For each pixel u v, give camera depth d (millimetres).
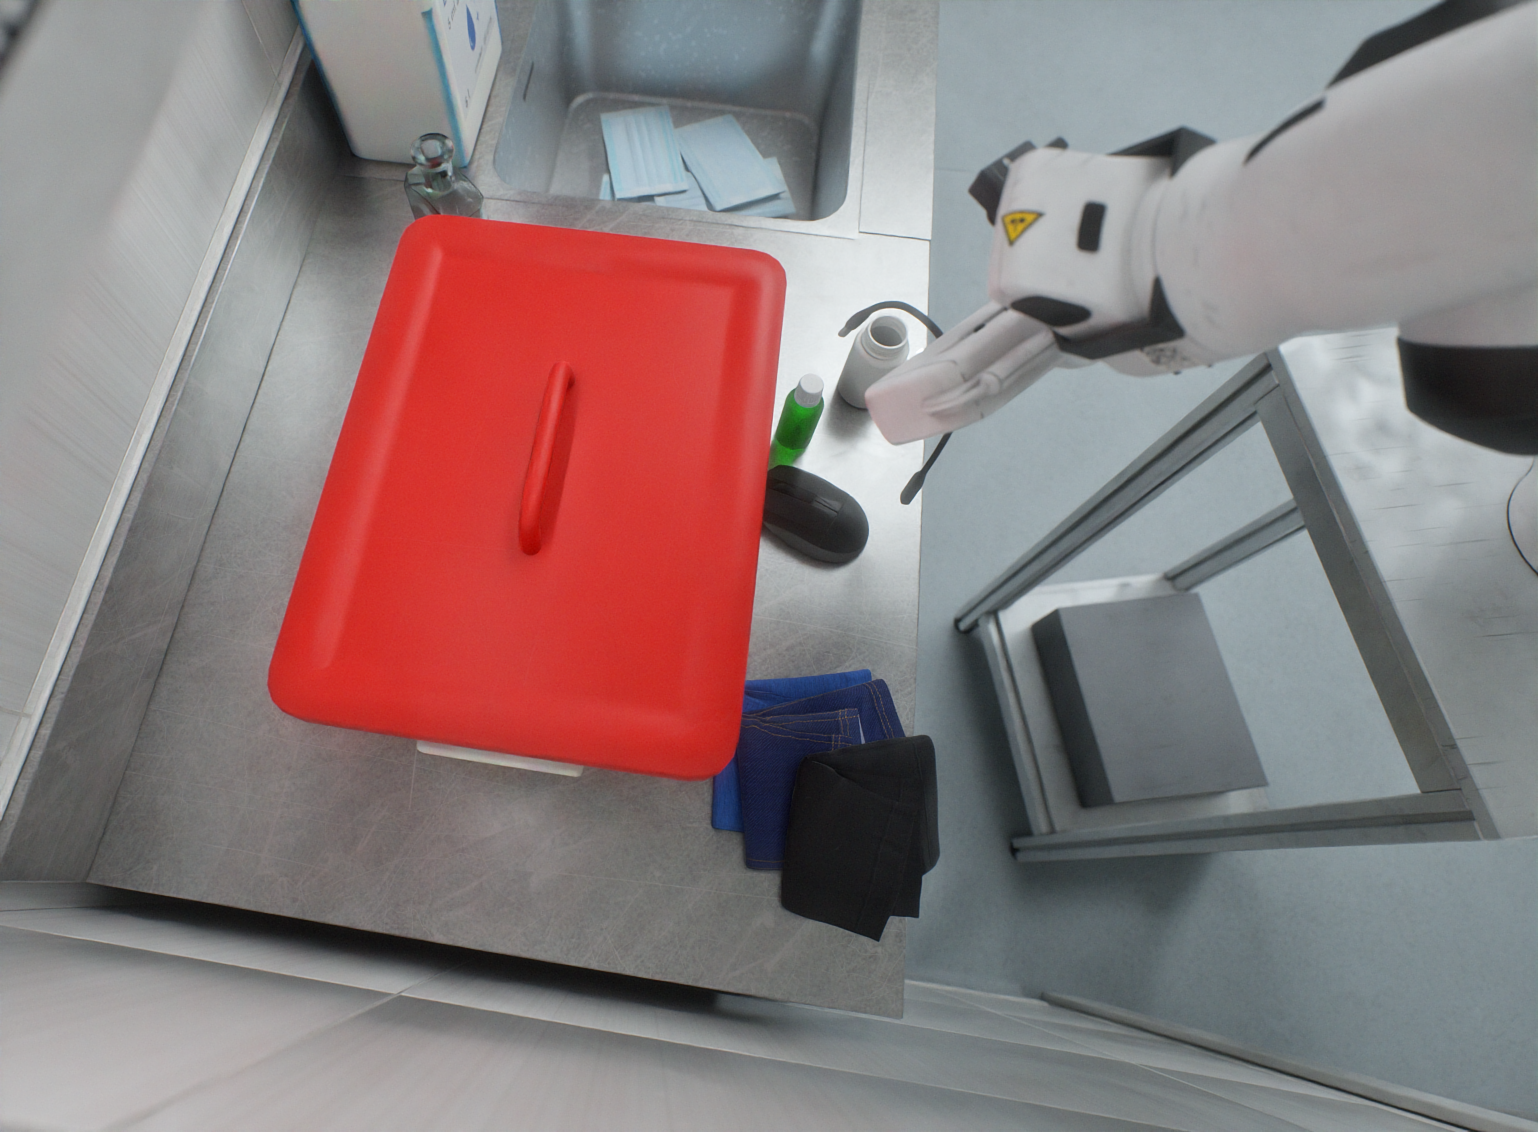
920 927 1451
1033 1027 921
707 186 1096
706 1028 564
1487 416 334
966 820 1512
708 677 521
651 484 570
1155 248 340
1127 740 1311
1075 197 354
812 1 1026
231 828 651
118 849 646
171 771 666
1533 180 241
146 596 663
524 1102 320
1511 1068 1373
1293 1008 1404
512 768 665
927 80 916
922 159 878
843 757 640
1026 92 2119
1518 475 757
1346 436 773
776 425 770
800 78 1119
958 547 1694
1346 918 1451
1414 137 258
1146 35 2182
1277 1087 752
